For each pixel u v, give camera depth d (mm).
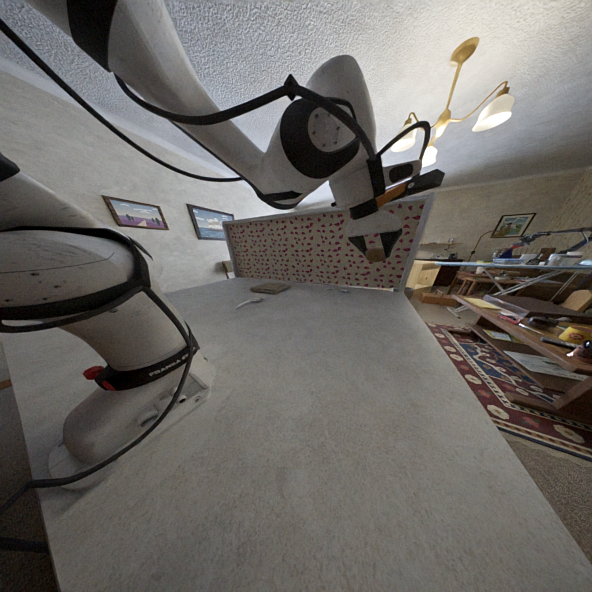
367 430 231
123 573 132
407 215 787
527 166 2149
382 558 136
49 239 113
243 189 2497
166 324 231
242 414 257
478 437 220
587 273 2012
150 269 193
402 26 753
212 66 901
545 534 146
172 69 150
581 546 451
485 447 209
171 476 188
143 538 148
